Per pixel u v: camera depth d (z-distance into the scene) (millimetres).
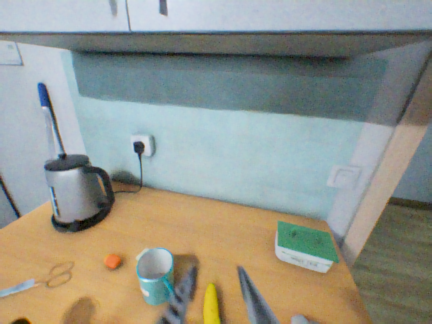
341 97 530
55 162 560
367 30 232
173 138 719
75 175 558
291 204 707
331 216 693
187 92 634
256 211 723
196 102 640
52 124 855
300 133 597
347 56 473
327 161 611
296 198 692
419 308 1239
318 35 261
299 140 606
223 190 758
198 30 276
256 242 588
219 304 425
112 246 553
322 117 563
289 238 526
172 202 751
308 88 541
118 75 671
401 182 2184
